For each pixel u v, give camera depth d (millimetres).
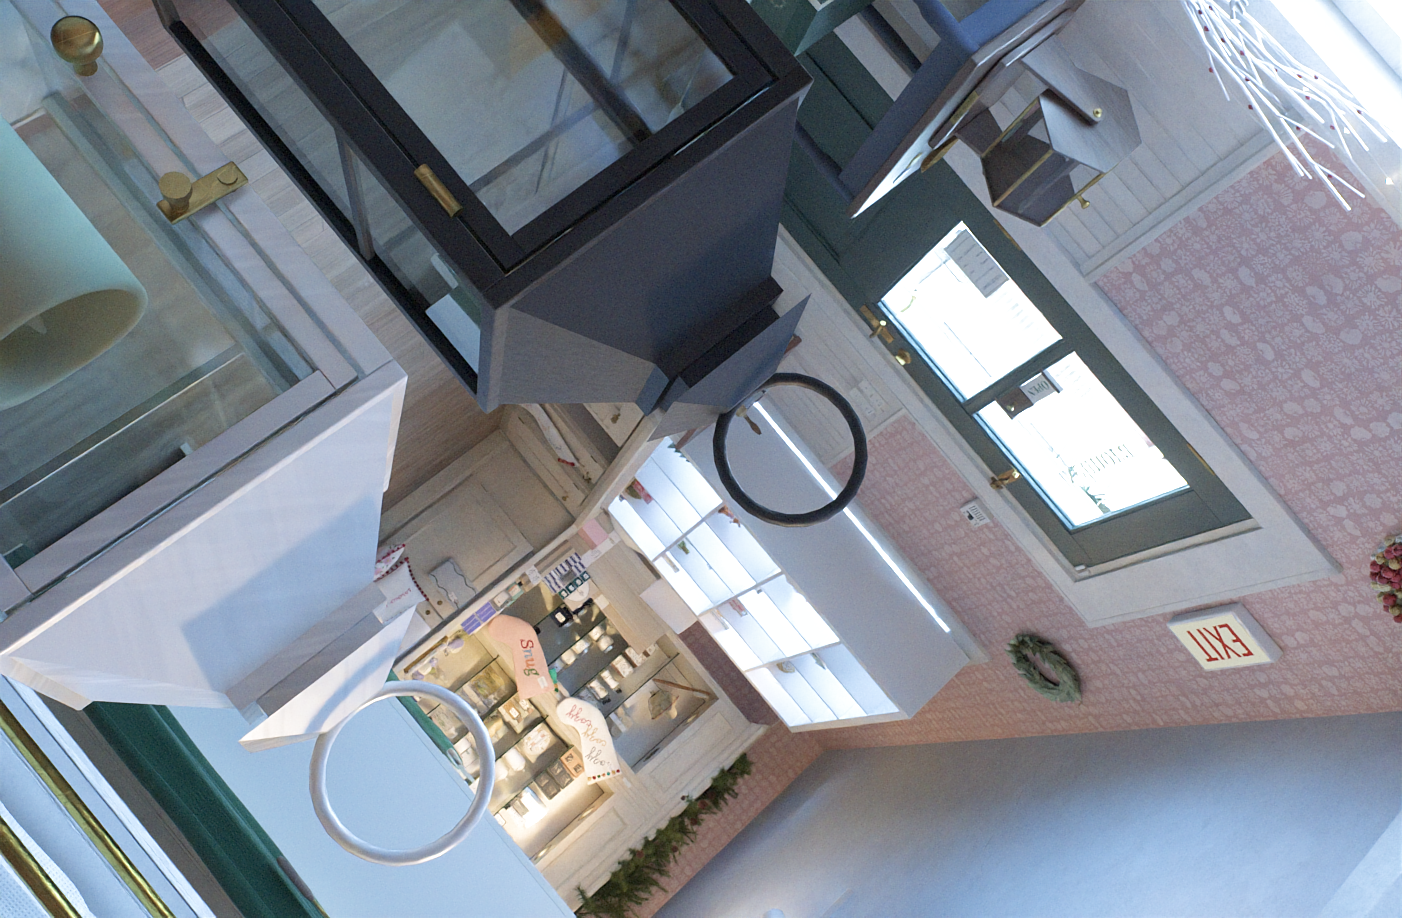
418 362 4668
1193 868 3370
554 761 7117
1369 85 2318
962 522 4501
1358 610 3187
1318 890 2891
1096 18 2655
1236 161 2597
